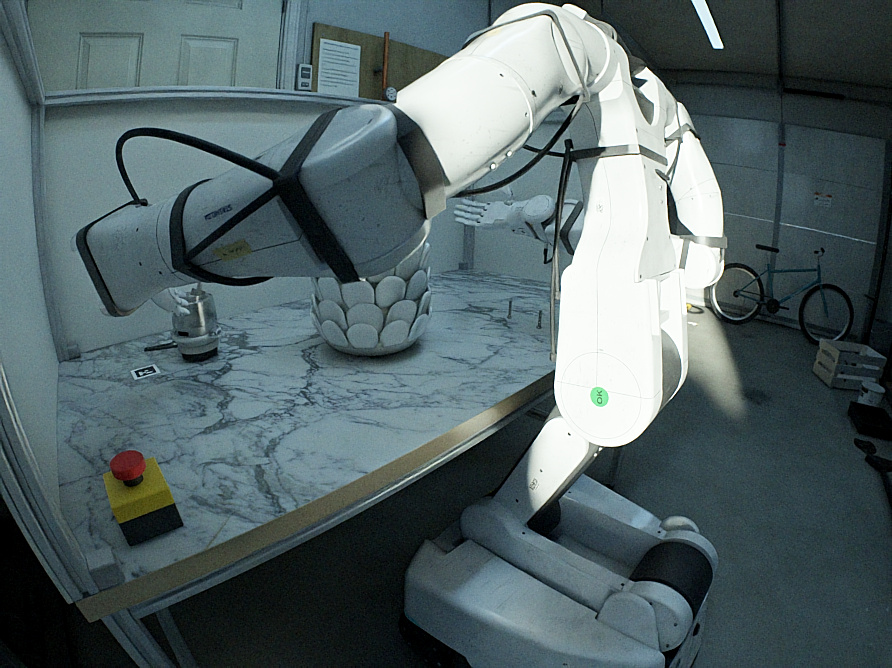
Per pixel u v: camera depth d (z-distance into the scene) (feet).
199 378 2.321
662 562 2.022
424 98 0.831
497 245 5.498
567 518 2.793
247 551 1.237
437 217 5.267
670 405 7.015
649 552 2.235
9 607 1.729
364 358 2.732
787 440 5.541
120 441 1.593
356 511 1.648
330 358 2.714
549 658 1.825
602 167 1.740
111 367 2.362
